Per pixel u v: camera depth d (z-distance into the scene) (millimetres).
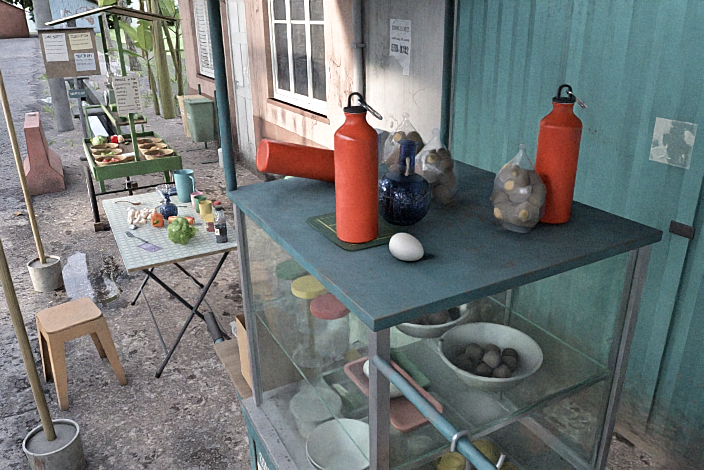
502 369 1033
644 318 2383
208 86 7837
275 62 5602
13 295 2049
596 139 2424
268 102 5777
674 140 2105
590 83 2395
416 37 3322
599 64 2348
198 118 7156
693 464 2304
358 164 877
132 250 2822
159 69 10102
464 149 3242
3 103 3540
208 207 3205
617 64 2266
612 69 2284
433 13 3137
